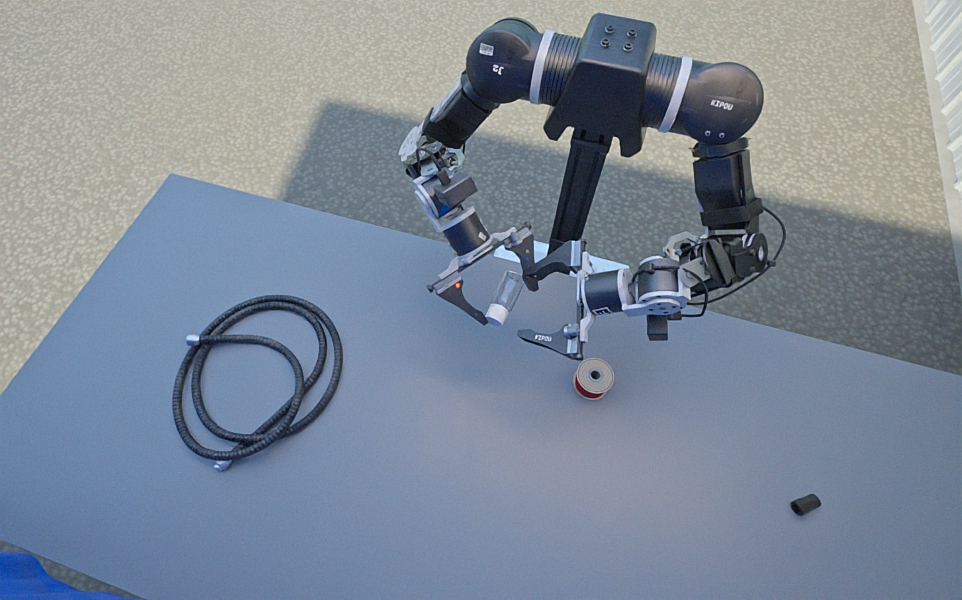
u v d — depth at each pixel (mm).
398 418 892
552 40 715
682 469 846
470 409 898
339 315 989
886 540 792
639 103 695
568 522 810
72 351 960
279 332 974
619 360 938
